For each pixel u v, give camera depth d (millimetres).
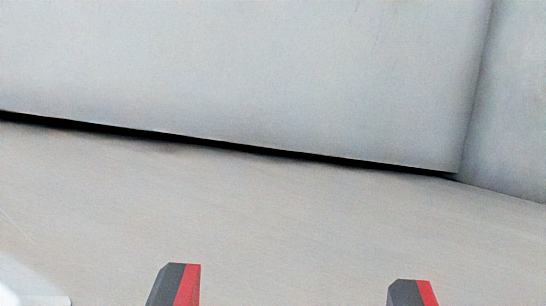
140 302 352
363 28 1200
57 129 963
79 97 970
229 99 1087
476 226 826
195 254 463
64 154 763
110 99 992
